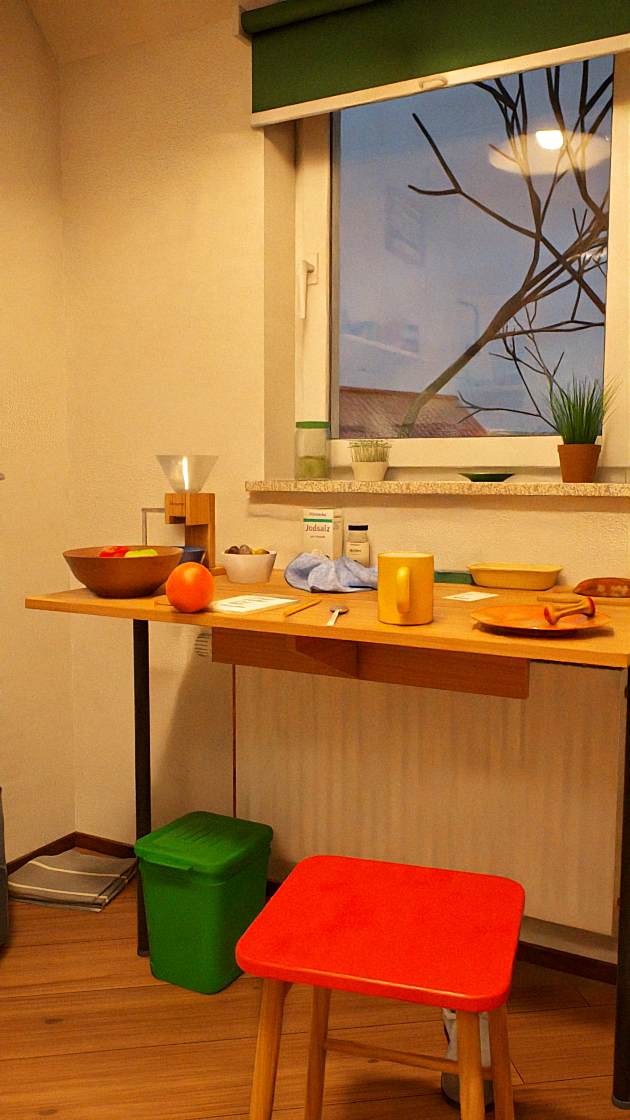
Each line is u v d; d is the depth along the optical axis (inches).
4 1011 66.82
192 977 69.26
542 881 68.16
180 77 82.88
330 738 75.82
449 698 70.72
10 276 85.40
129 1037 63.80
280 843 78.99
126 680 91.64
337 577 65.90
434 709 71.38
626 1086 56.66
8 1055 61.79
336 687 75.15
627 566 67.94
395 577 52.23
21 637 88.75
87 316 90.21
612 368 71.56
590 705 65.64
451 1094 56.70
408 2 71.56
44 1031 64.45
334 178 84.27
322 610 57.72
